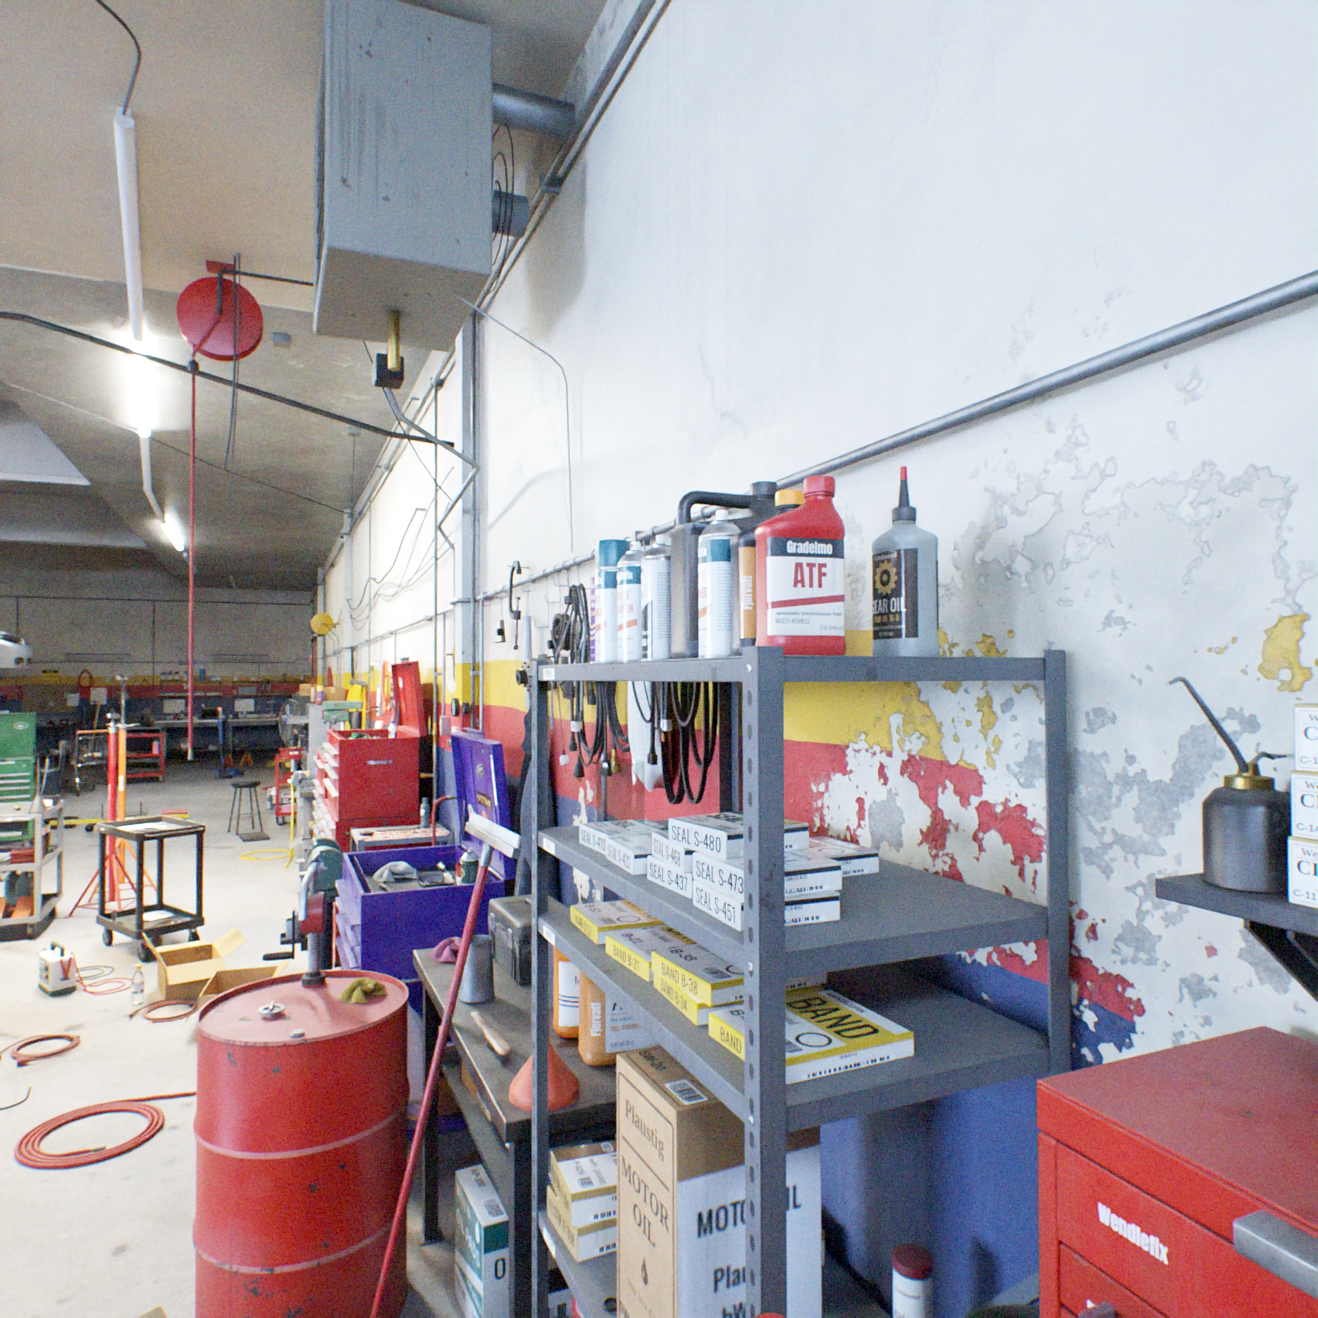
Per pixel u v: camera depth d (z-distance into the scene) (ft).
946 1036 3.907
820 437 5.656
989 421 4.331
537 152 11.685
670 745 7.559
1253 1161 2.164
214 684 69.114
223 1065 7.796
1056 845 3.806
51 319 17.461
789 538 3.546
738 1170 4.187
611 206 9.141
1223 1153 2.200
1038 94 4.065
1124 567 3.644
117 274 15.527
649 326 8.211
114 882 22.609
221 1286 7.760
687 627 4.403
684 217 7.530
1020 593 4.147
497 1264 7.966
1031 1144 4.070
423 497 20.122
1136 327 3.599
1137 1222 2.302
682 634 4.443
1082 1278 2.456
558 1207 5.619
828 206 5.589
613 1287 5.118
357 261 9.042
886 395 5.054
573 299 10.268
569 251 10.415
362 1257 8.032
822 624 3.575
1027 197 4.121
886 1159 5.018
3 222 13.749
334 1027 8.164
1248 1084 2.571
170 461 28.888
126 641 66.853
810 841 4.857
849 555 5.368
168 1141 11.673
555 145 10.949
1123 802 3.642
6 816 20.500
